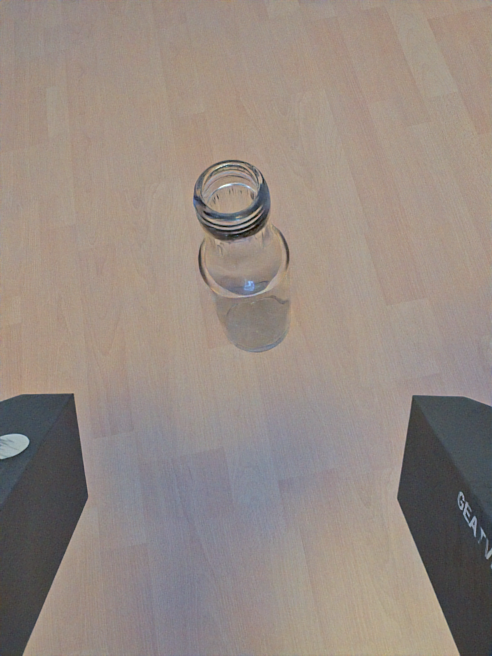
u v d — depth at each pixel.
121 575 0.277
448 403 0.094
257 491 0.285
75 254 0.350
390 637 0.254
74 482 0.097
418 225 0.332
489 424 0.088
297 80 0.384
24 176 0.378
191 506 0.286
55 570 0.087
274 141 0.366
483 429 0.086
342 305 0.318
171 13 0.422
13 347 0.330
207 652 0.260
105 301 0.335
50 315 0.336
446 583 0.080
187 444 0.298
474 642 0.070
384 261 0.325
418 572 0.263
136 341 0.323
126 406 0.309
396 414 0.292
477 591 0.069
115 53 0.412
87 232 0.355
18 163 0.383
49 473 0.085
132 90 0.397
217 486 0.288
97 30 0.424
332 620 0.259
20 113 0.400
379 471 0.282
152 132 0.380
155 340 0.322
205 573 0.273
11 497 0.071
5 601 0.069
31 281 0.346
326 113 0.370
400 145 0.354
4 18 0.441
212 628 0.264
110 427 0.306
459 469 0.076
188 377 0.312
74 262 0.348
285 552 0.273
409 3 0.400
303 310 0.319
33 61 0.419
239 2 0.418
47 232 0.359
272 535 0.276
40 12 0.439
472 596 0.071
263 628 0.261
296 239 0.337
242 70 0.392
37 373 0.323
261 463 0.290
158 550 0.279
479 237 0.325
